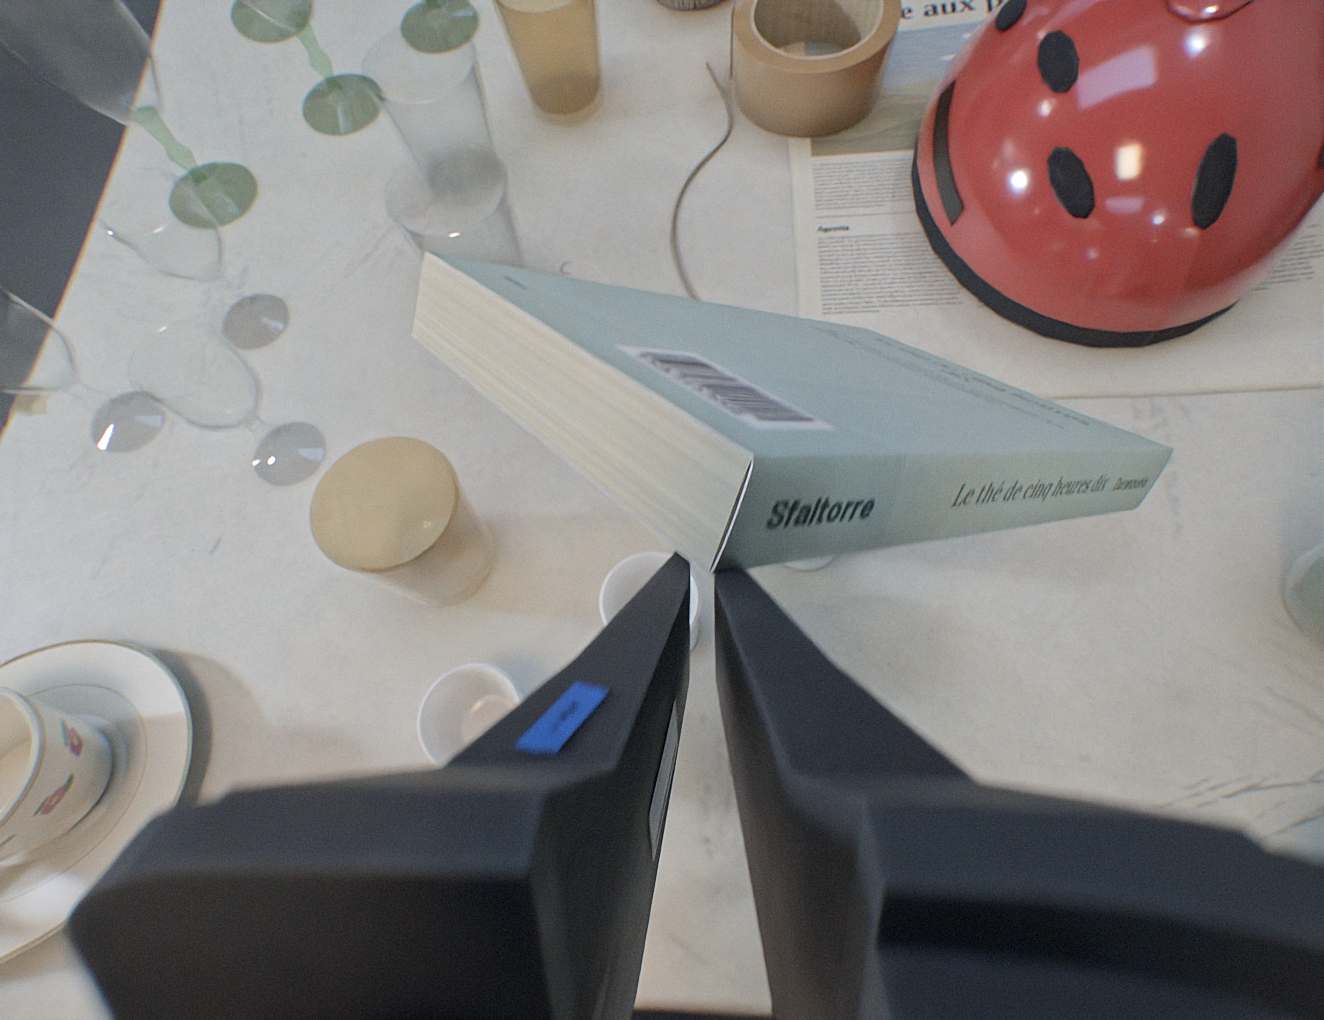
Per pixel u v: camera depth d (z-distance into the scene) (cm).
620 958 8.1
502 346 15.3
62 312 51.6
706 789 36.9
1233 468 40.8
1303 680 36.8
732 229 49.8
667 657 9.6
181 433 47.3
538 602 41.2
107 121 166.6
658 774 9.4
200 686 41.1
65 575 44.3
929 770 7.1
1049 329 43.8
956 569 39.9
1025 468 16.4
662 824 10.3
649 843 9.4
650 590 10.8
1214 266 39.7
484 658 40.3
